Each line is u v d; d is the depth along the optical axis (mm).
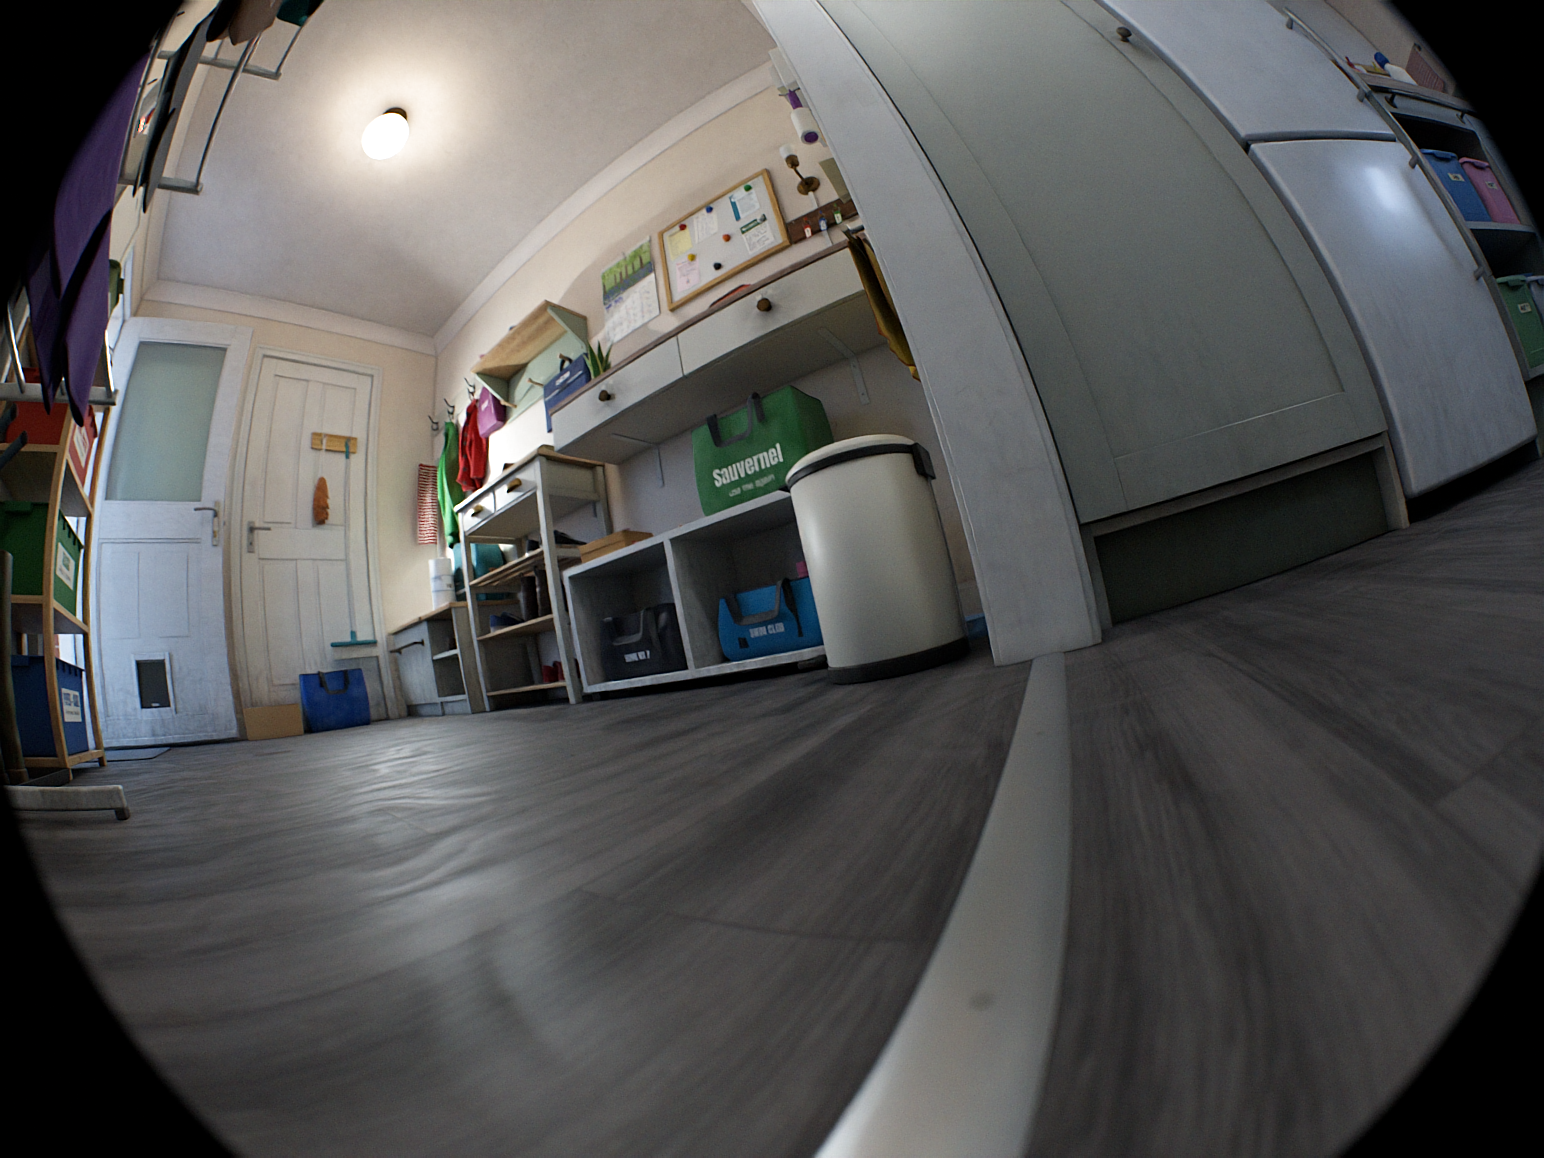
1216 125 473
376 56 822
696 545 1484
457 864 249
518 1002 116
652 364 1433
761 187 1615
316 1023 68
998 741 334
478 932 165
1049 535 603
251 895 141
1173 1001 66
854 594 822
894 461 839
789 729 569
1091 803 194
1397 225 288
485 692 1851
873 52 789
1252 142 443
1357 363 411
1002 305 725
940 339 668
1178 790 169
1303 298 456
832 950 143
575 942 162
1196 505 591
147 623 942
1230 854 109
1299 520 535
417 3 696
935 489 1355
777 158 1602
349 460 2225
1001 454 632
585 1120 65
